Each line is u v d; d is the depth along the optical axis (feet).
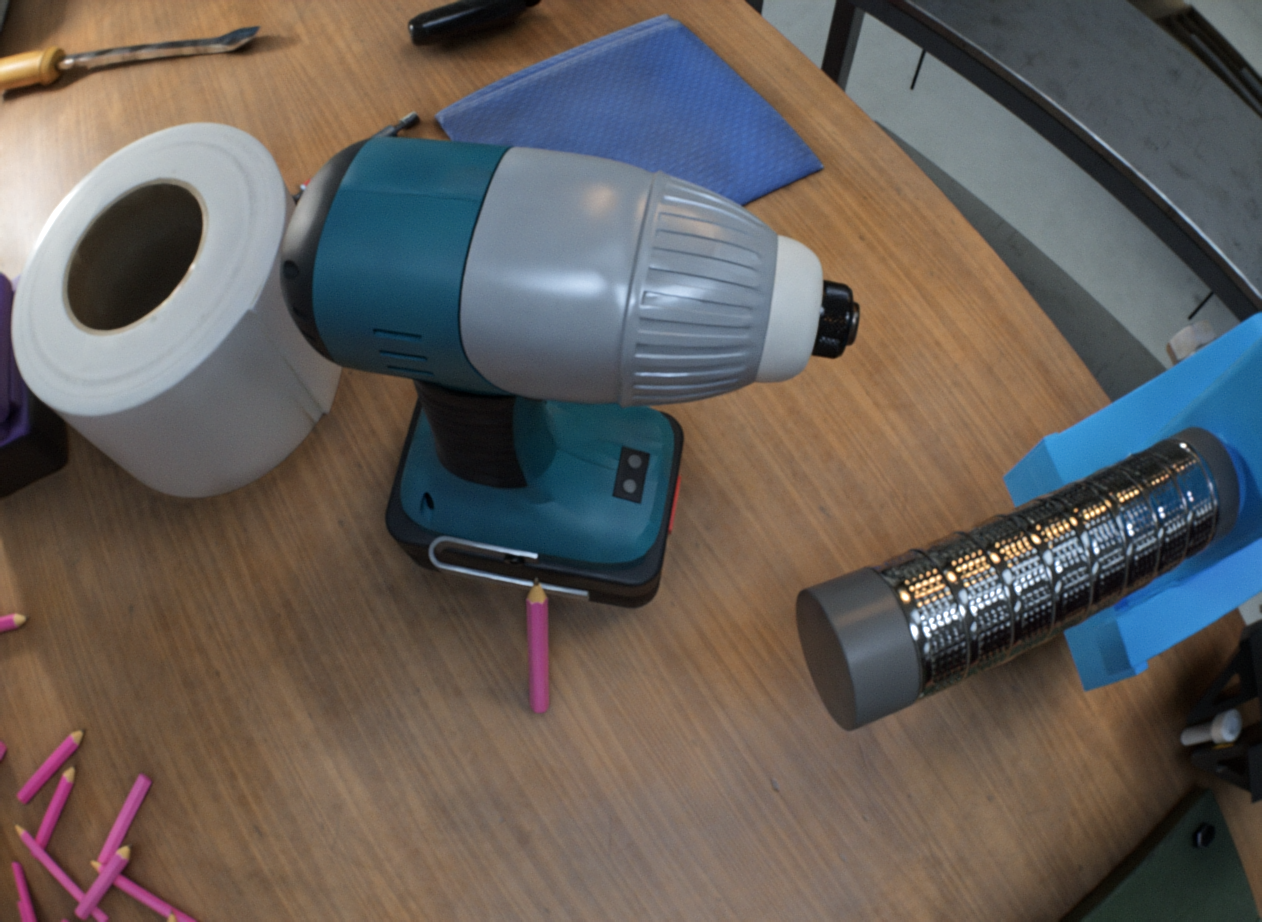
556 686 1.198
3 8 1.804
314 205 0.633
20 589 1.225
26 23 1.909
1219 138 2.271
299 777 1.134
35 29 1.881
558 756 1.159
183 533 1.277
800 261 0.644
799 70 1.657
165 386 0.998
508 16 1.645
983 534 0.585
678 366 0.635
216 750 1.142
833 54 4.040
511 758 1.157
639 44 1.659
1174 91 2.345
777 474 1.321
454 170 0.638
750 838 1.111
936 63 5.688
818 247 1.481
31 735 1.121
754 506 1.302
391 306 0.623
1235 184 2.188
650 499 1.091
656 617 1.238
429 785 1.138
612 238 0.620
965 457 1.331
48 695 1.153
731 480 1.317
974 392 1.376
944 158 5.308
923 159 3.970
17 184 1.600
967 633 0.546
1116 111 2.268
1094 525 0.571
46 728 1.129
